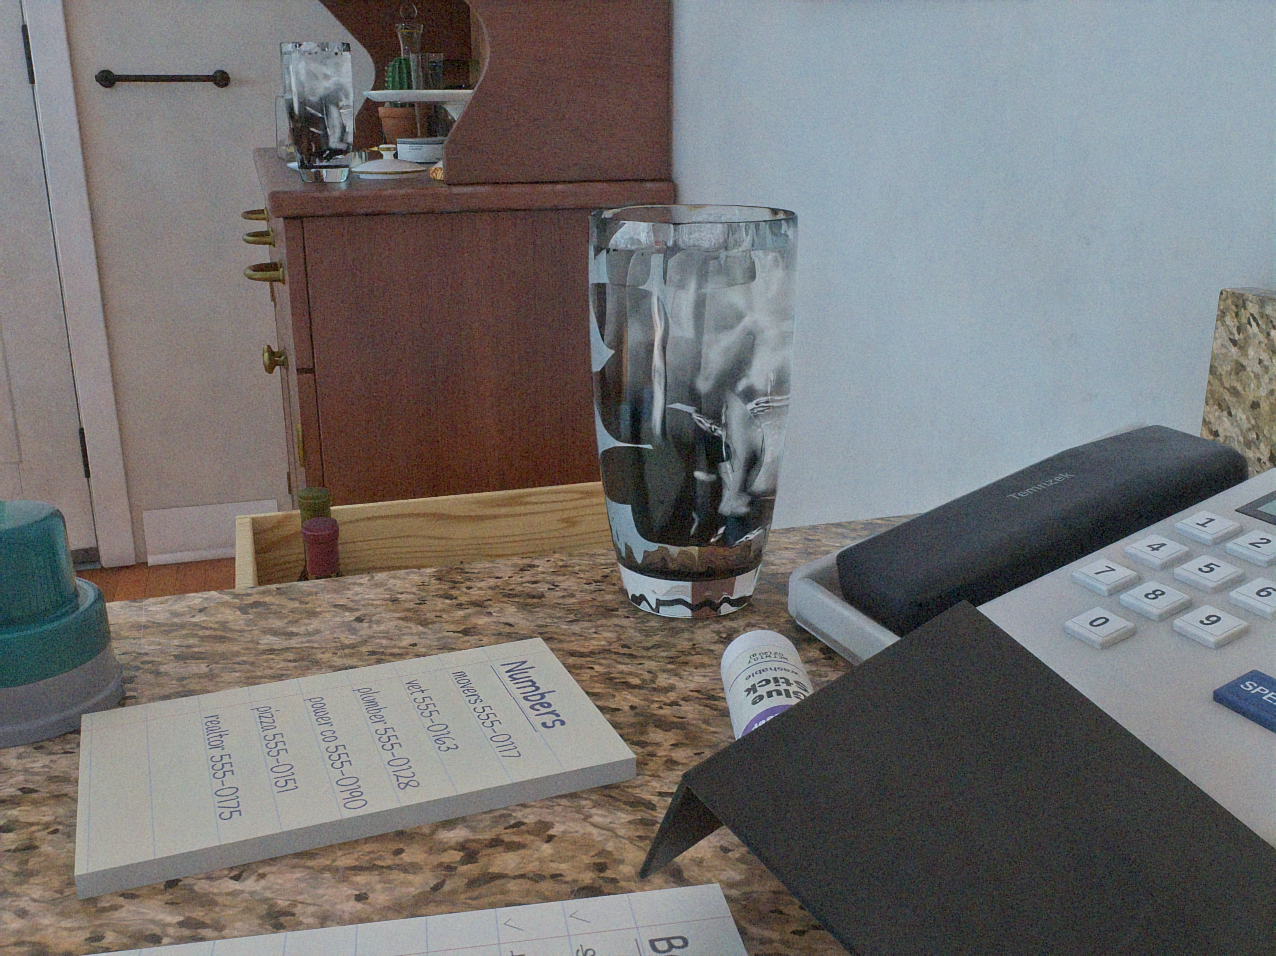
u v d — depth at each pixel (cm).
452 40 244.1
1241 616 36.7
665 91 139.2
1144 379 69.4
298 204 128.5
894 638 40.3
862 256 100.1
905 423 95.9
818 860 24.6
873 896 24.3
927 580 41.2
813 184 107.5
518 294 139.6
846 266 103.0
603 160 139.4
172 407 257.8
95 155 240.3
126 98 239.1
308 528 111.9
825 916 23.6
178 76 235.6
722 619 47.0
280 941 28.2
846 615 42.4
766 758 26.4
